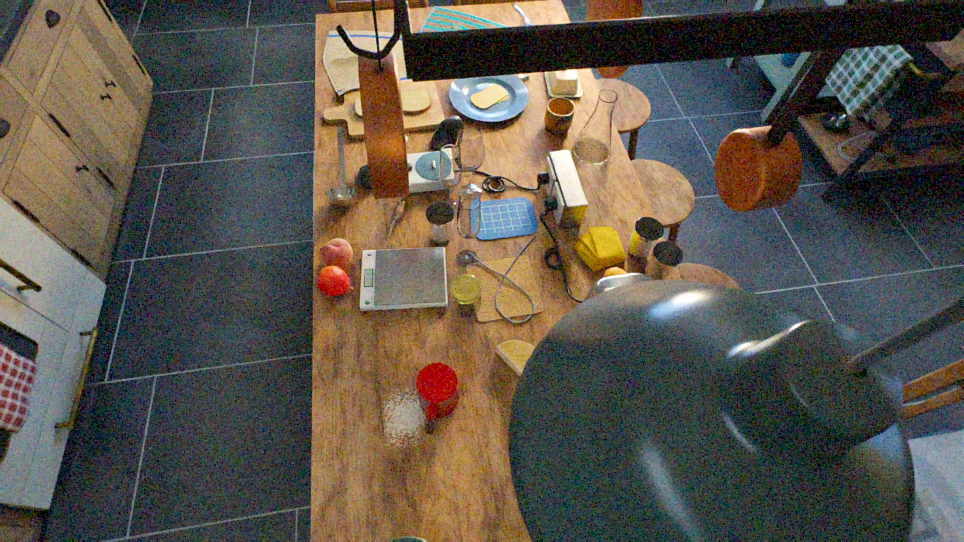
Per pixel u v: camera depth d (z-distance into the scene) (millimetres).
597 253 1304
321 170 1466
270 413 1996
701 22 304
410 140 1543
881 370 241
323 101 1622
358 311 1230
